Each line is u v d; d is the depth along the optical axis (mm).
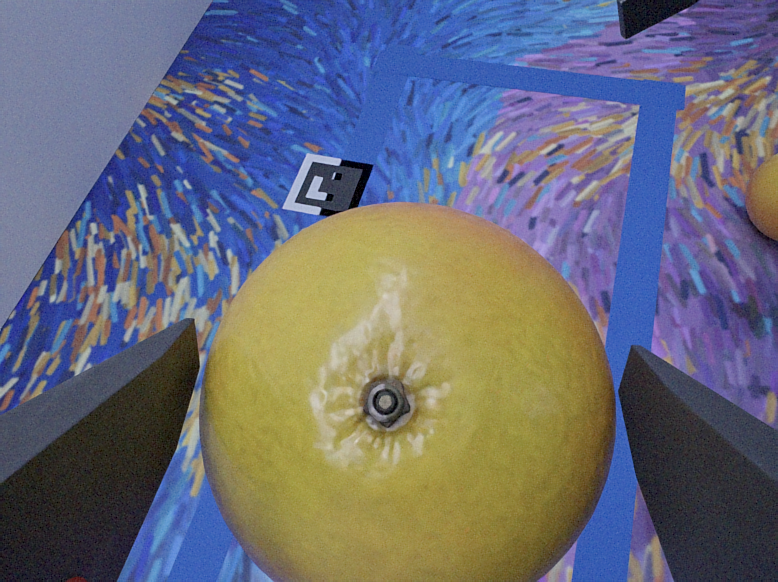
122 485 86
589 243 517
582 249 515
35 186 530
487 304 91
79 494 77
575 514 95
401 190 562
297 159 591
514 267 98
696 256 502
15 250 524
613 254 510
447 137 589
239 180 585
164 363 94
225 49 680
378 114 611
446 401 84
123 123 620
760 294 481
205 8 713
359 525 86
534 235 526
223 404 97
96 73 571
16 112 497
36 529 69
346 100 625
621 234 518
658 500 94
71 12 529
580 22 651
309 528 88
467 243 98
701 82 595
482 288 92
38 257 549
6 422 73
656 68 609
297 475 87
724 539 79
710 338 467
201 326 510
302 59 661
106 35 574
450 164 572
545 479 89
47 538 72
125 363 89
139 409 88
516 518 88
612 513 412
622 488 420
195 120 629
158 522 436
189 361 105
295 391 88
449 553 87
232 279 531
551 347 92
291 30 686
